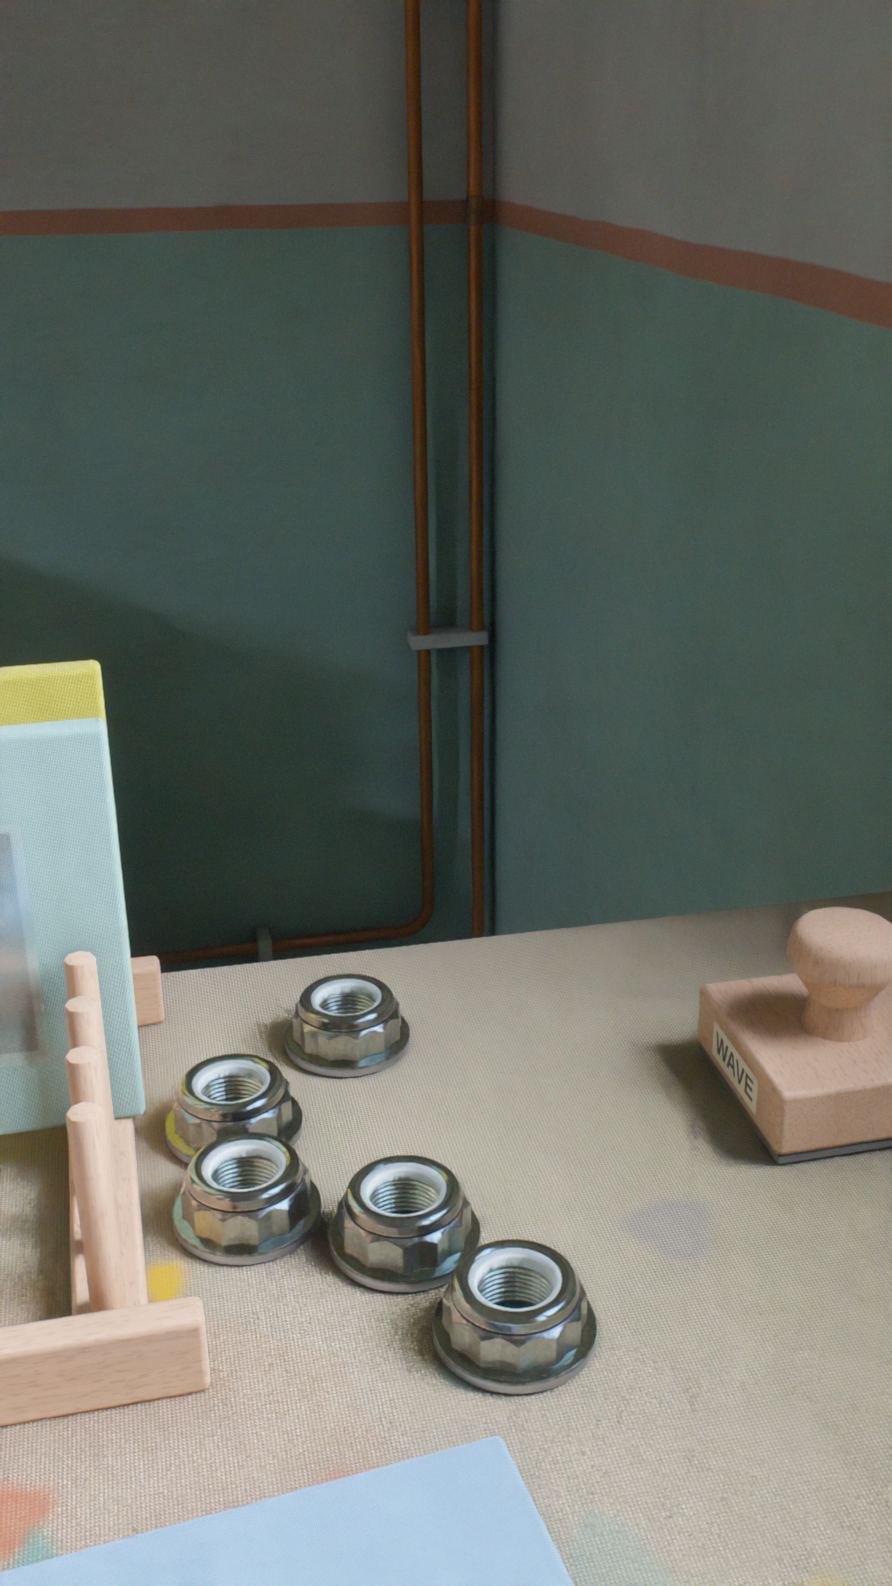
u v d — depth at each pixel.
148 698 1.723
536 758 1.633
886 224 0.809
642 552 1.238
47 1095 0.442
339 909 1.873
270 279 1.580
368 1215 0.404
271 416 1.633
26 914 0.419
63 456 1.606
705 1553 0.330
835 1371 0.377
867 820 0.894
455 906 1.904
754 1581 0.324
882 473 0.838
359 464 1.671
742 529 1.034
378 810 1.833
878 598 0.856
